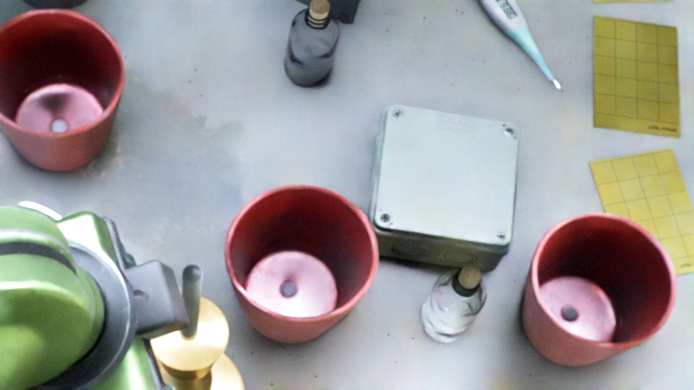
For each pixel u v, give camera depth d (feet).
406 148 3.466
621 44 3.886
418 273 3.530
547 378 3.457
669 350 3.529
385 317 3.470
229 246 3.157
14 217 1.713
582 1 3.935
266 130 3.641
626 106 3.804
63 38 3.427
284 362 3.389
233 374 3.317
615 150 3.749
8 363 1.679
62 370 1.760
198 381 3.103
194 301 2.618
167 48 3.704
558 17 3.902
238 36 3.746
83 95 3.586
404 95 3.736
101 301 1.923
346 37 3.788
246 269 3.406
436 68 3.783
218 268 3.467
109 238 2.122
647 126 3.787
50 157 3.376
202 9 3.767
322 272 3.470
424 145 3.476
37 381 1.756
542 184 3.679
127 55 3.680
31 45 3.424
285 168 3.603
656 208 3.687
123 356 1.969
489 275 3.552
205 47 3.720
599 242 3.407
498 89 3.781
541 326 3.286
